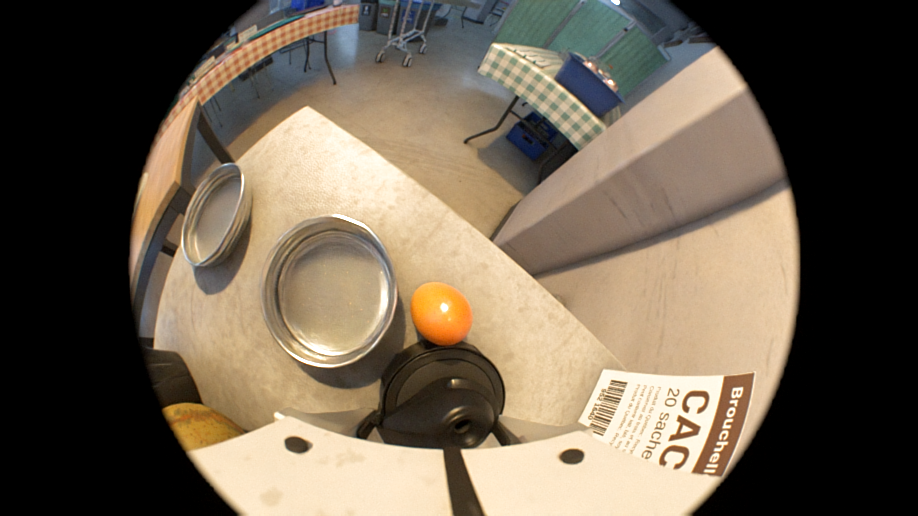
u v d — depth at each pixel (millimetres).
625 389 111
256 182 82
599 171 403
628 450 68
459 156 1195
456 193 1120
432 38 1653
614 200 394
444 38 1750
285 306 80
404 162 1052
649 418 74
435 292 84
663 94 234
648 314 291
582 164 554
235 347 60
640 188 323
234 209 72
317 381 78
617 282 425
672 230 321
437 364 89
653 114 263
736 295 111
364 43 1234
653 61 590
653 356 230
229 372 53
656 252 347
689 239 261
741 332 79
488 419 66
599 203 430
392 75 1205
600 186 394
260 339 70
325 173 103
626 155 315
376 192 113
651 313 286
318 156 103
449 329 76
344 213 103
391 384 79
